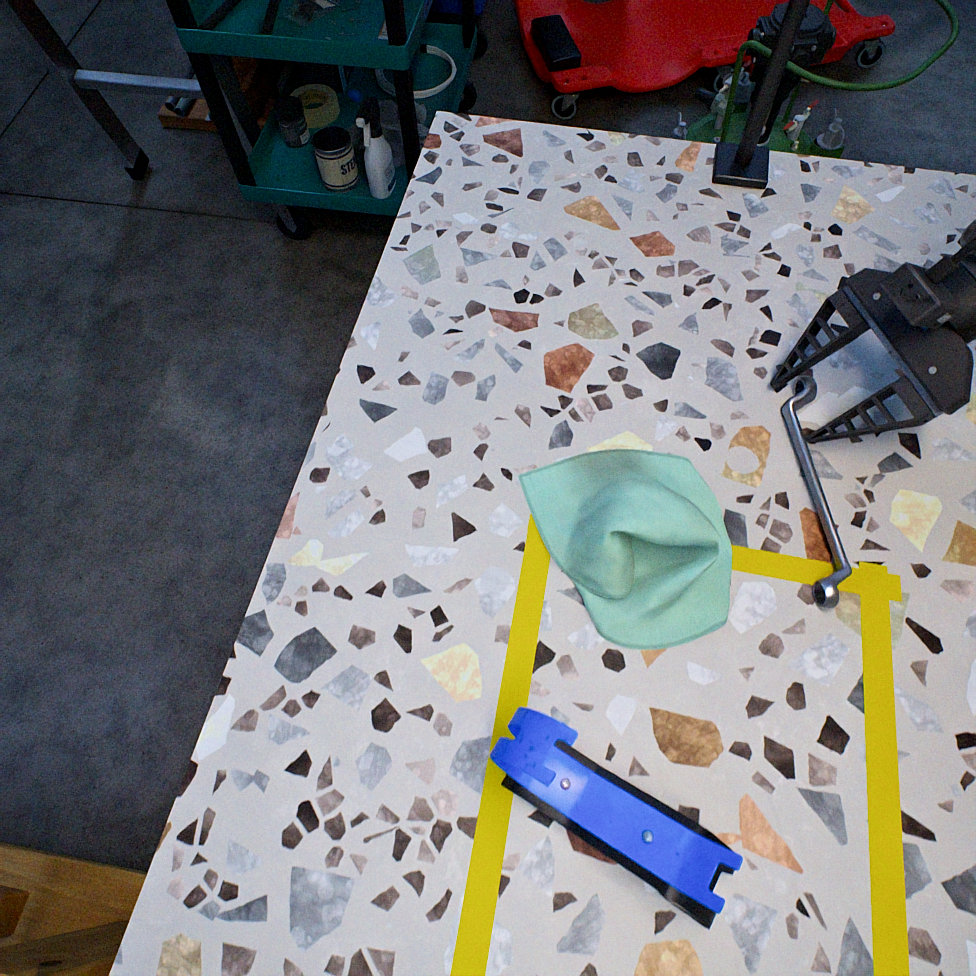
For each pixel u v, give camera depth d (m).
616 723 0.526
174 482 1.447
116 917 0.942
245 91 1.707
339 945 0.465
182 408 1.531
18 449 1.492
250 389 1.551
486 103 1.992
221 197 1.836
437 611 0.569
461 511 0.610
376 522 0.607
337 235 1.764
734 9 2.045
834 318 0.699
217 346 1.609
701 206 0.776
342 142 1.577
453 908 0.473
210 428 1.506
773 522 0.599
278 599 0.576
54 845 1.141
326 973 0.458
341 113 1.735
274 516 1.406
